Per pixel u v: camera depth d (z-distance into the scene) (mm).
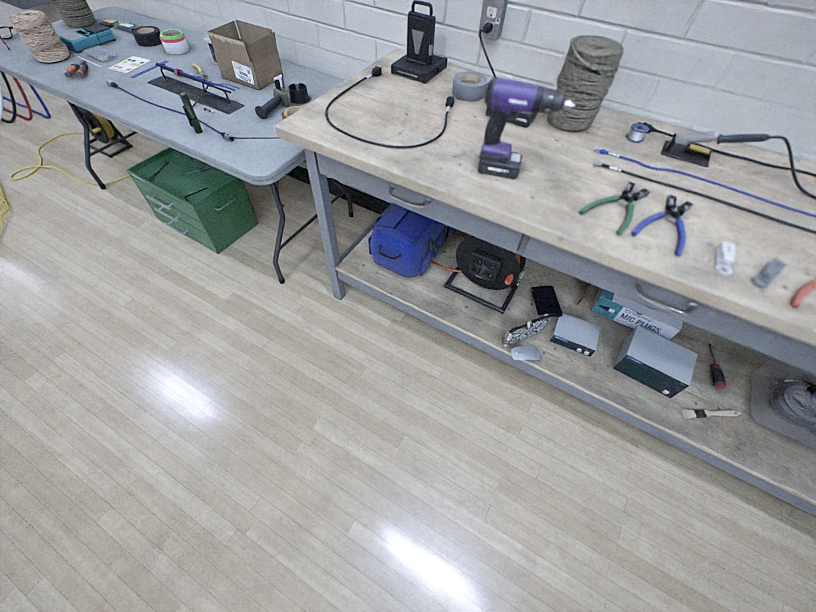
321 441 1498
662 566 1289
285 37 1801
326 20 1637
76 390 1594
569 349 1496
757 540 1344
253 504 1361
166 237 2139
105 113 1527
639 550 1314
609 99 1307
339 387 1635
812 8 960
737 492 1435
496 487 1418
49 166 2463
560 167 1097
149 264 2016
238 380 1641
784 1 974
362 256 1761
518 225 971
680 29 1103
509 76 1418
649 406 1365
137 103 1556
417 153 1118
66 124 2788
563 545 1315
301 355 1722
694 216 983
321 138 1150
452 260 1763
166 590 1212
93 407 1553
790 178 1095
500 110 940
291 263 2051
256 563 1259
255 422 1535
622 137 1203
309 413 1564
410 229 1530
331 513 1351
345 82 1372
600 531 1344
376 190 1229
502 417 1578
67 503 1348
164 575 1234
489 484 1423
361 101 1293
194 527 1315
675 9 1081
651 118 1284
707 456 1318
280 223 1761
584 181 1060
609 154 1138
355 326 1823
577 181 1059
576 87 1103
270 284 1961
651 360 1352
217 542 1291
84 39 1810
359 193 2271
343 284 1860
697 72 1147
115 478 1399
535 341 1513
